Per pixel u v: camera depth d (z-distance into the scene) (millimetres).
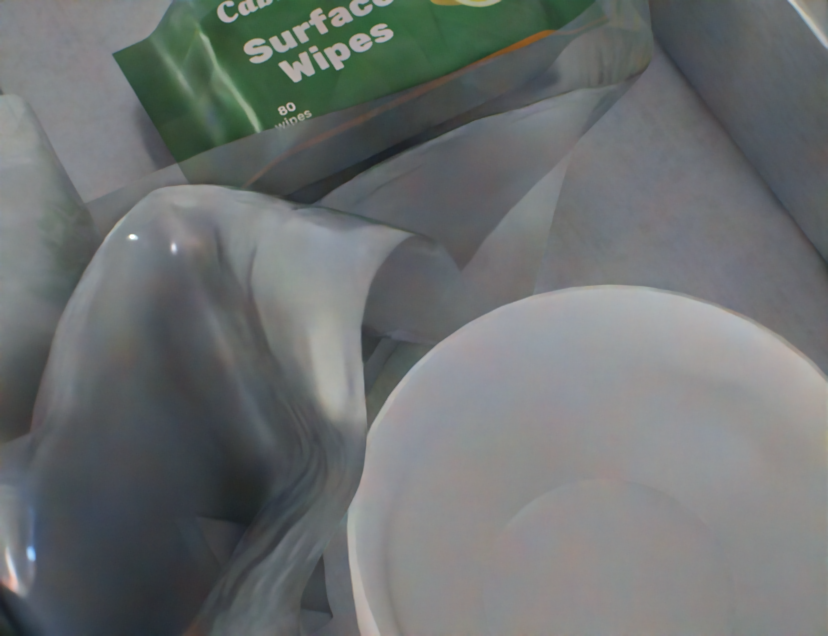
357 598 565
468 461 627
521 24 728
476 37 724
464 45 723
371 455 584
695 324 609
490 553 629
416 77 718
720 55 722
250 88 713
